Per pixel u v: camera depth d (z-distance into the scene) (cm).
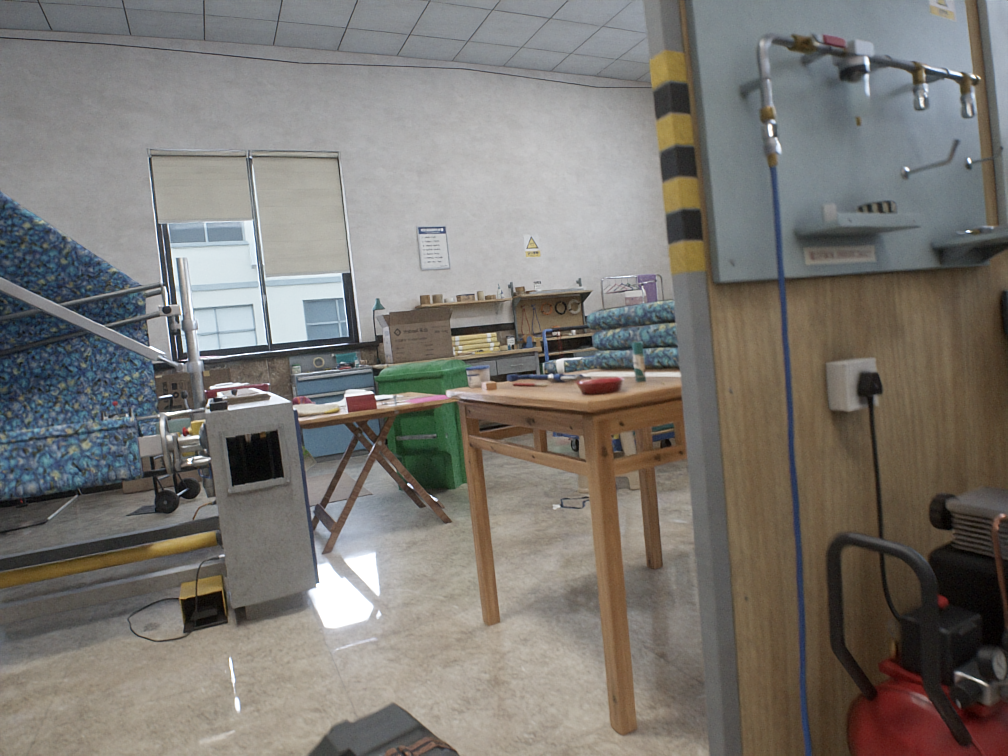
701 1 95.2
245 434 220.6
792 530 107.1
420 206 629.2
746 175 99.2
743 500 101.9
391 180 616.0
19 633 225.8
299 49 576.3
